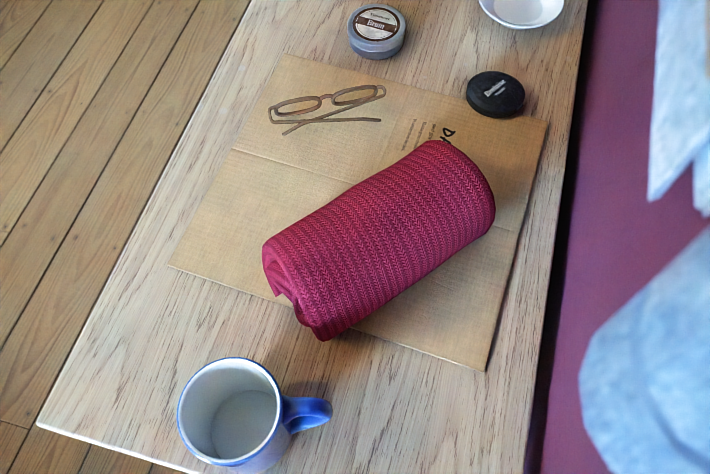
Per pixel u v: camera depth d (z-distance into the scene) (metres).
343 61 0.721
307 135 0.664
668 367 0.132
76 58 1.755
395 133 0.664
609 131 0.558
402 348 0.552
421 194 0.502
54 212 1.508
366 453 0.509
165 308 0.574
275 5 0.767
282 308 0.572
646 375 0.142
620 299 0.412
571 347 0.509
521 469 0.502
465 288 0.575
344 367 0.545
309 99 0.640
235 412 0.520
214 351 0.553
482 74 0.685
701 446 0.132
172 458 0.510
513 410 0.525
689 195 0.337
